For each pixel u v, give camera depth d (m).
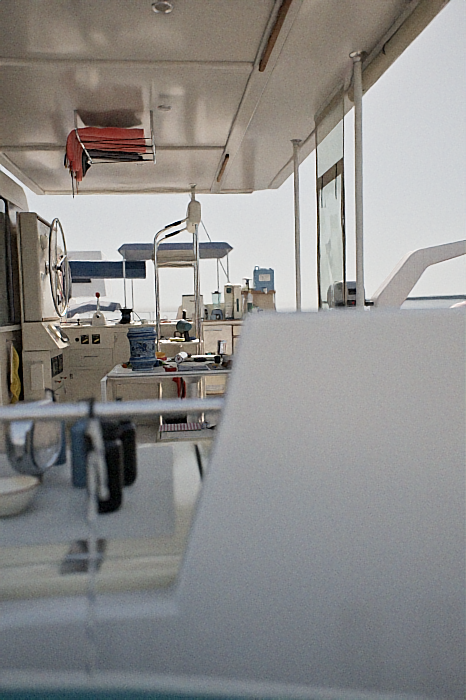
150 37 2.737
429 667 0.954
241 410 0.903
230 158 4.862
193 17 2.561
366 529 0.932
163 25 2.626
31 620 0.895
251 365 0.900
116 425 1.260
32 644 0.894
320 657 0.937
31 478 1.329
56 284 5.304
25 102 3.548
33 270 5.073
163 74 3.169
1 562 1.042
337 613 0.935
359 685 0.945
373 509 0.931
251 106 3.612
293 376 0.907
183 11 2.507
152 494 1.378
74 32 2.674
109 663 0.907
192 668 0.919
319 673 0.938
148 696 0.439
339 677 0.941
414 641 0.949
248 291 7.224
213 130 4.189
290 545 0.922
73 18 2.548
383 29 2.724
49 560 1.047
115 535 1.136
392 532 0.936
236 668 0.925
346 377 0.915
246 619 0.922
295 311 0.909
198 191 6.276
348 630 0.938
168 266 5.690
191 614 0.914
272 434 0.909
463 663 0.959
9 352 4.999
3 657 0.891
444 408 0.932
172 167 5.258
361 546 0.932
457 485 0.941
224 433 0.904
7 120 3.874
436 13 2.324
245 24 2.635
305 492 0.919
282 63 3.066
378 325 0.914
